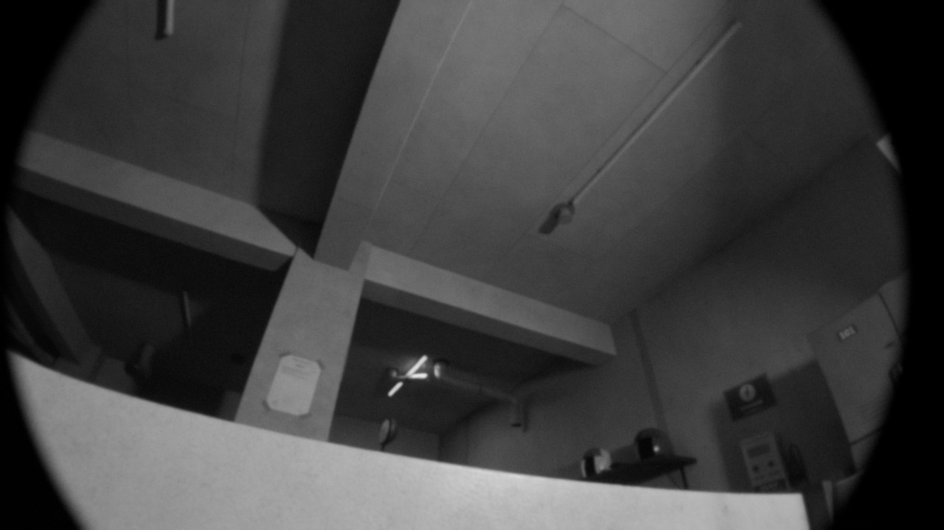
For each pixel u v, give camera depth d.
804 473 1.726
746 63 1.676
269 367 1.971
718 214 2.410
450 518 0.353
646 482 2.597
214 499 0.281
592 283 3.006
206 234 2.303
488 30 1.665
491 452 4.547
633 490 0.460
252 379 1.900
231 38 1.696
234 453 0.307
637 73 1.770
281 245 2.439
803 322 1.993
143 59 1.751
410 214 2.527
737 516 0.509
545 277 2.972
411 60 1.496
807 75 1.670
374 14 1.625
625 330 3.264
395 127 1.726
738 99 1.819
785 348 2.047
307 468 0.326
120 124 2.037
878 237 1.703
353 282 2.492
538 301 3.211
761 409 2.062
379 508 0.332
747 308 2.340
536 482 0.412
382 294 2.710
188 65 1.790
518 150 2.133
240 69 1.815
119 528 0.238
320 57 1.775
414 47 1.457
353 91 1.905
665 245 2.652
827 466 1.629
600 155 2.133
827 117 1.823
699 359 2.550
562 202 2.400
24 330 3.409
